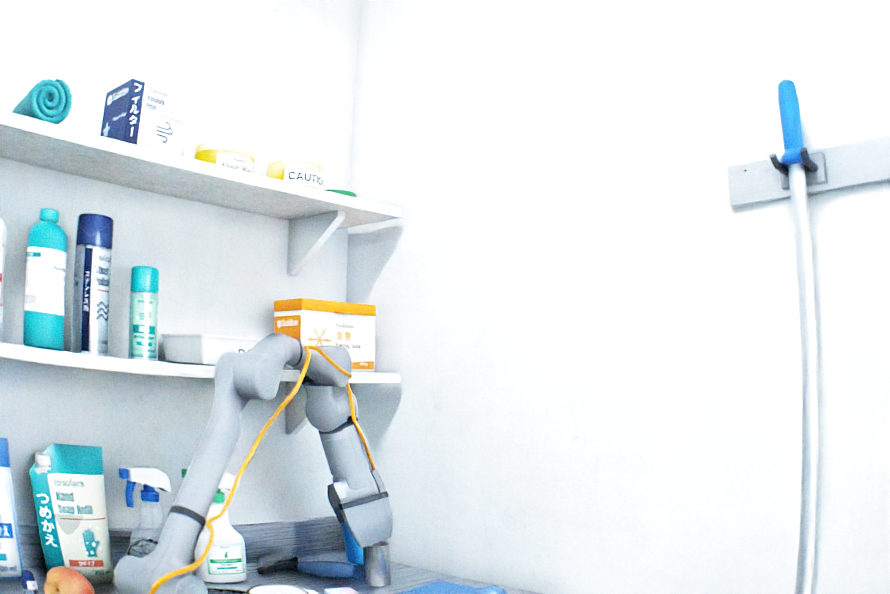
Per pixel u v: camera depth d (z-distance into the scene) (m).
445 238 1.437
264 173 1.466
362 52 1.704
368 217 1.470
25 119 0.891
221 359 0.961
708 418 1.051
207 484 0.820
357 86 1.691
